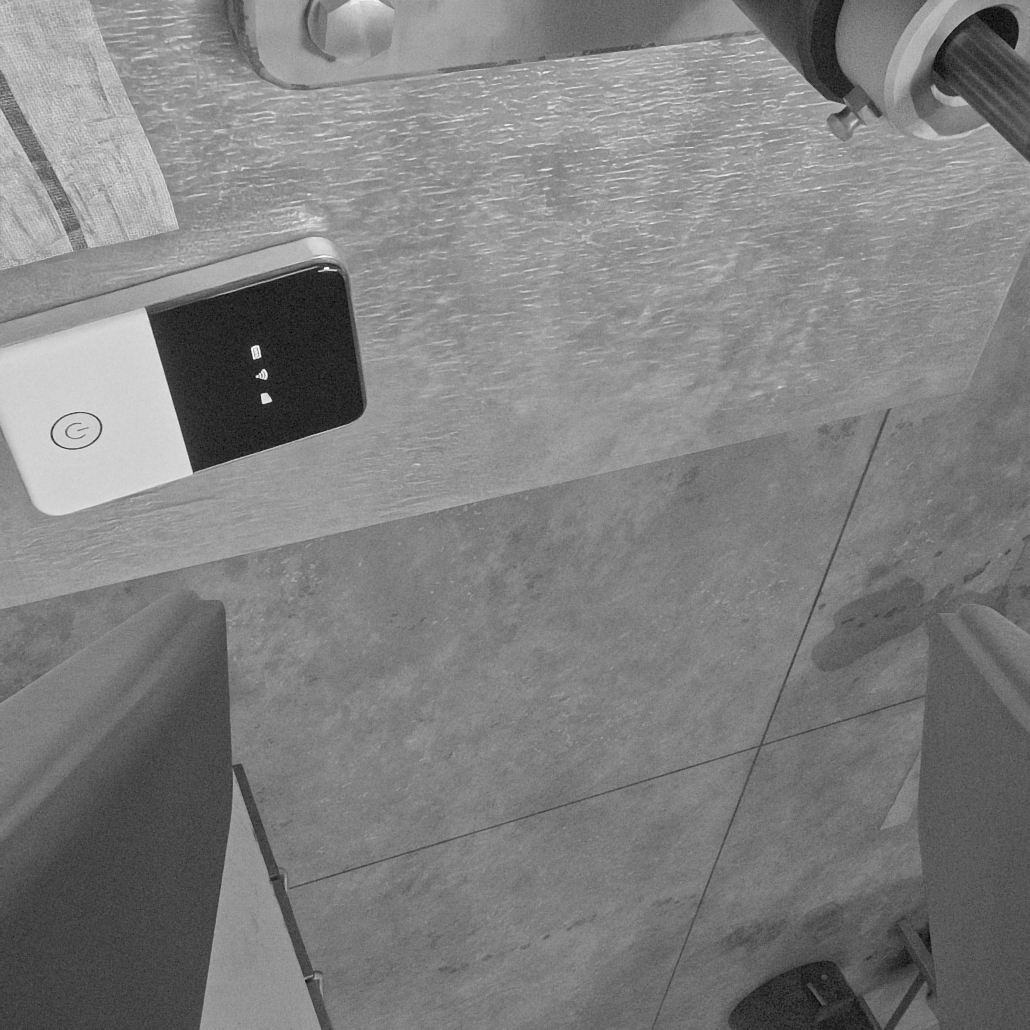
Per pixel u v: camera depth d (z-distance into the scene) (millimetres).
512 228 441
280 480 478
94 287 400
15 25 340
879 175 486
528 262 453
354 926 2631
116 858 61
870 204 494
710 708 2571
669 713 2528
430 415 484
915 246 518
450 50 371
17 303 394
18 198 371
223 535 486
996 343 2138
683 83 428
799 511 2247
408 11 359
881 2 304
